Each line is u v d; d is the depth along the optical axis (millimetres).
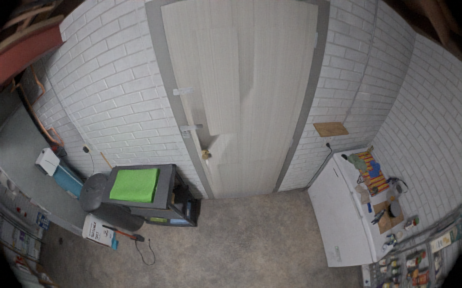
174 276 1117
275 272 1137
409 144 690
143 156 1154
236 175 1438
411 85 567
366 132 1140
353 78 728
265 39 594
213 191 1683
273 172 1464
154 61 630
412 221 431
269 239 1434
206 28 545
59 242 919
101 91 680
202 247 1404
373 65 630
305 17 496
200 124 954
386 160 1018
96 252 1106
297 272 1090
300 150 1239
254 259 1279
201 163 1275
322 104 889
